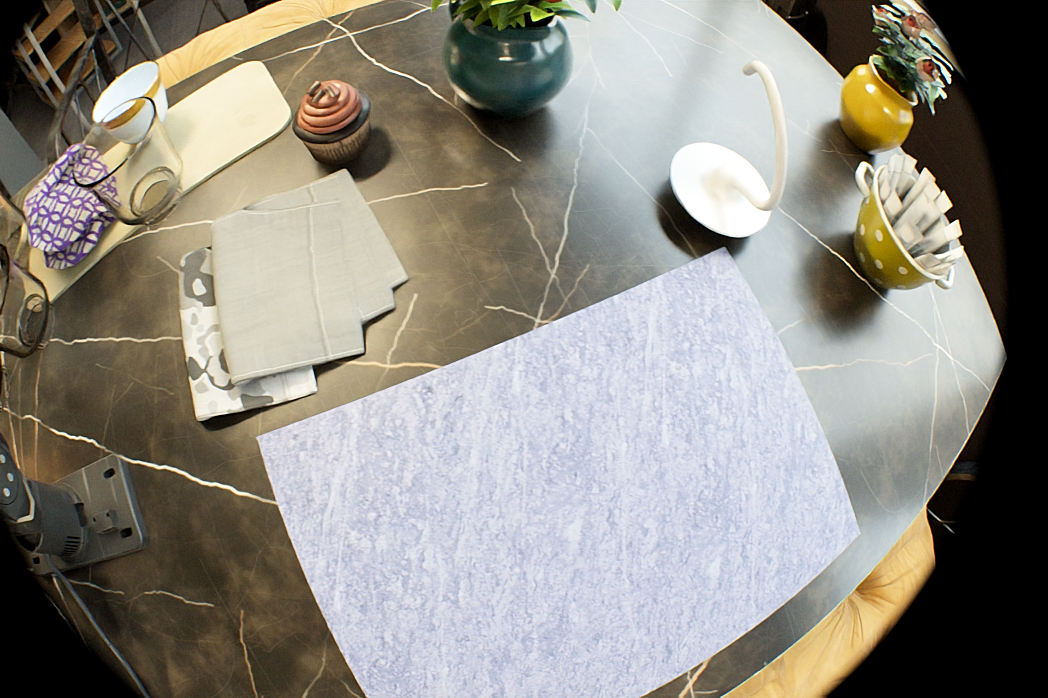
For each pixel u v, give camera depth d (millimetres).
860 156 400
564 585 251
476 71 336
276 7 918
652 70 435
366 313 321
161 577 241
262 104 416
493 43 320
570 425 294
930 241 279
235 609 237
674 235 351
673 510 268
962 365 291
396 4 490
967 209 517
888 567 428
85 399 295
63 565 220
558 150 386
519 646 234
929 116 533
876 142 366
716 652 220
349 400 302
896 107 322
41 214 317
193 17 1820
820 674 359
